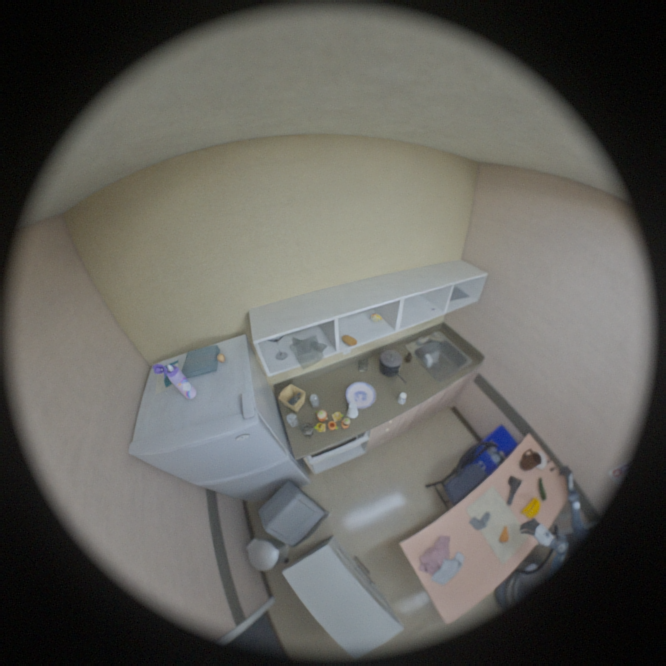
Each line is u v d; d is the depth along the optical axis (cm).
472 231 139.8
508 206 101.6
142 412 75.0
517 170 82.5
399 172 97.6
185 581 42.9
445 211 125.2
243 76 20.2
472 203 128.6
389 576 101.6
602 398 61.2
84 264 58.4
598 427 61.6
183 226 75.7
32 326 27.9
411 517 141.9
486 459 136.7
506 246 115.9
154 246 74.1
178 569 45.5
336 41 13.5
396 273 140.1
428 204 117.2
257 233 93.0
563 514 71.8
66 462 28.2
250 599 68.2
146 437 65.3
